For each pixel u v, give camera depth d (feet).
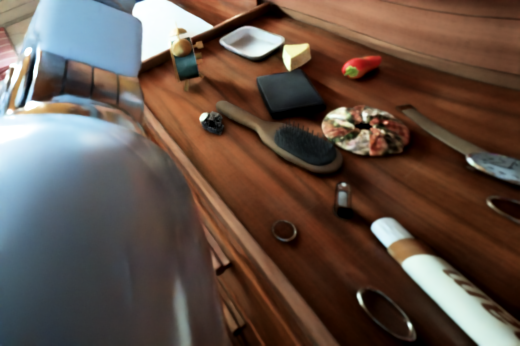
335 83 2.139
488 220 1.373
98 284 0.231
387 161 1.600
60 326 0.200
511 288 1.247
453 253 1.301
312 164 1.638
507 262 1.290
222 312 0.436
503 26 1.731
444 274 1.167
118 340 0.212
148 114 2.245
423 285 1.189
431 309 1.203
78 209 0.271
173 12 4.145
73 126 0.380
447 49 1.918
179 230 0.380
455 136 1.624
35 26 0.797
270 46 2.670
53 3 0.815
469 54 1.858
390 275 1.262
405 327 1.177
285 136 1.815
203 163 1.910
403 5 2.014
